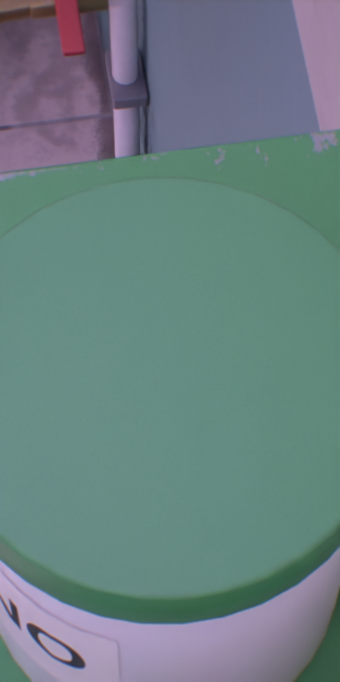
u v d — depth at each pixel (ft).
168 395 1.361
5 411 1.356
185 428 1.350
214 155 1.911
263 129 2.900
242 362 1.373
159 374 1.368
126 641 1.420
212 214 1.426
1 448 1.344
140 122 5.434
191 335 1.382
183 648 1.428
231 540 1.314
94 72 6.742
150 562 1.307
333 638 1.694
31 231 1.419
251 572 1.304
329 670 1.682
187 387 1.364
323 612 1.571
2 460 1.340
